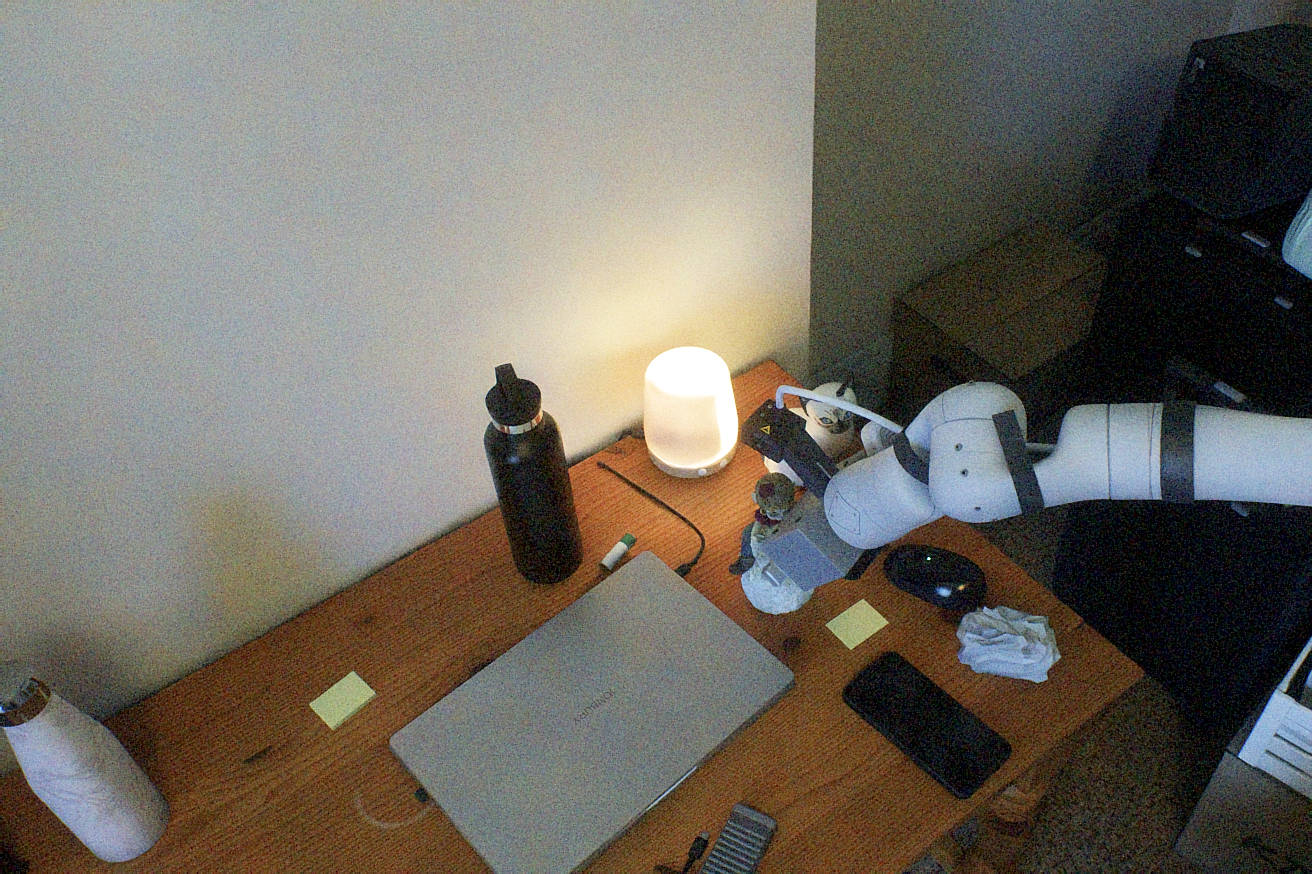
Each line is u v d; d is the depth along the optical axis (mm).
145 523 1087
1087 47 2210
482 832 1046
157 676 1204
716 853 1024
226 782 1111
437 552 1292
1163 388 1723
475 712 1130
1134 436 831
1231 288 1721
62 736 945
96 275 925
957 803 1065
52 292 912
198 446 1074
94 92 847
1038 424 2236
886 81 1926
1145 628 1850
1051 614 1201
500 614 1231
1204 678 1790
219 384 1050
